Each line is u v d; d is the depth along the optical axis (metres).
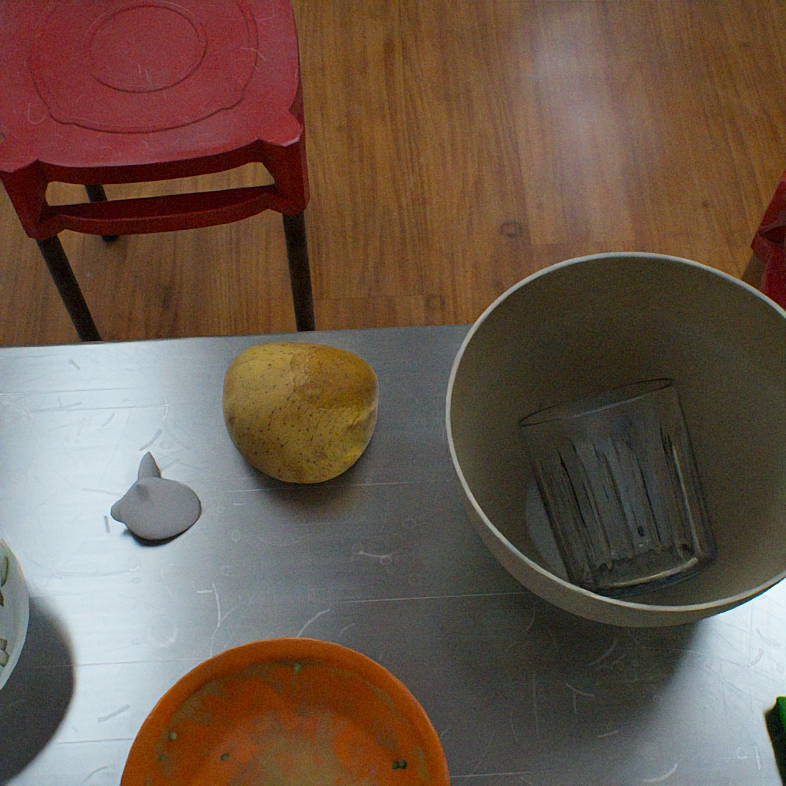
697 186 1.667
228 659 0.541
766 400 0.586
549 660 0.598
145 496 0.616
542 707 0.587
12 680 0.593
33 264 1.603
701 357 0.606
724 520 0.606
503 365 0.597
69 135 1.107
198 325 1.559
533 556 0.611
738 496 0.603
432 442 0.654
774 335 0.565
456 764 0.575
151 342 0.683
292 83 1.135
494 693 0.591
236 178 1.671
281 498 0.639
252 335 0.686
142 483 0.616
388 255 1.611
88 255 1.610
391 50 1.783
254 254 1.611
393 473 0.646
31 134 1.108
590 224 1.636
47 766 0.573
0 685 0.539
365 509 0.636
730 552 0.589
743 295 0.564
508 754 0.577
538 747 0.578
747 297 0.563
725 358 0.597
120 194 1.657
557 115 1.726
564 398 0.633
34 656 0.598
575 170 1.679
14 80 1.138
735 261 1.609
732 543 0.592
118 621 0.607
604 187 1.666
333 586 0.616
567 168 1.681
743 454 0.604
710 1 1.832
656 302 0.594
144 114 1.119
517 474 0.629
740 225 1.636
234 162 1.113
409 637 0.604
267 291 1.584
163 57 1.152
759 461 0.594
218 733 0.561
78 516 0.633
